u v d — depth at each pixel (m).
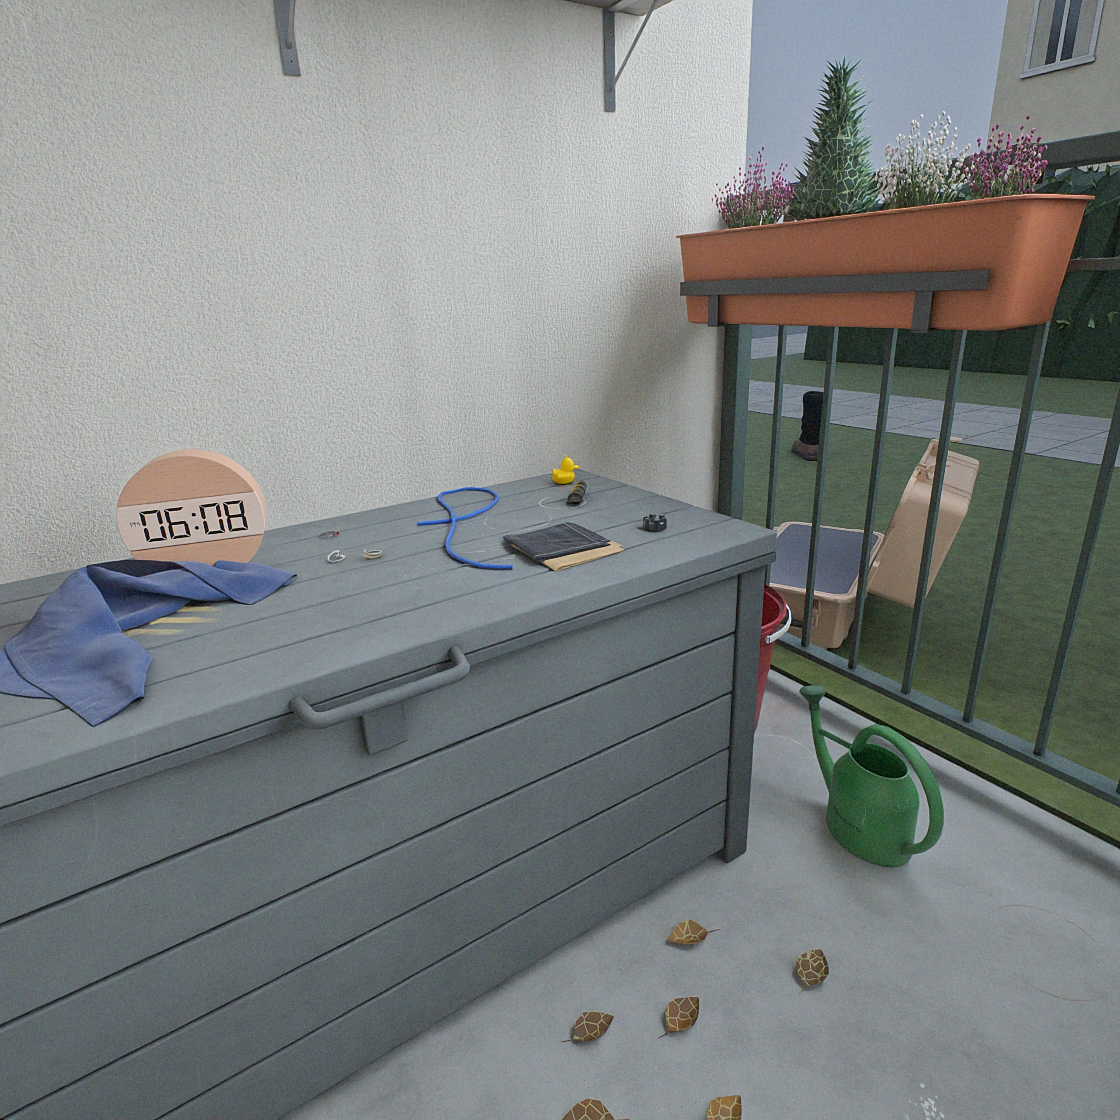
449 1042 0.848
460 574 0.816
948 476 1.609
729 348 1.452
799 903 1.016
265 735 0.601
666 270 1.336
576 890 0.914
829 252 1.017
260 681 0.605
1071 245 0.888
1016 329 0.914
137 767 0.550
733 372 1.458
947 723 1.232
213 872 0.628
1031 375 1.010
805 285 1.050
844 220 0.983
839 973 0.911
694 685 0.932
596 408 1.334
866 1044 0.826
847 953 0.938
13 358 0.841
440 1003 0.833
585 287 1.249
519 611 0.717
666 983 0.908
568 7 1.094
